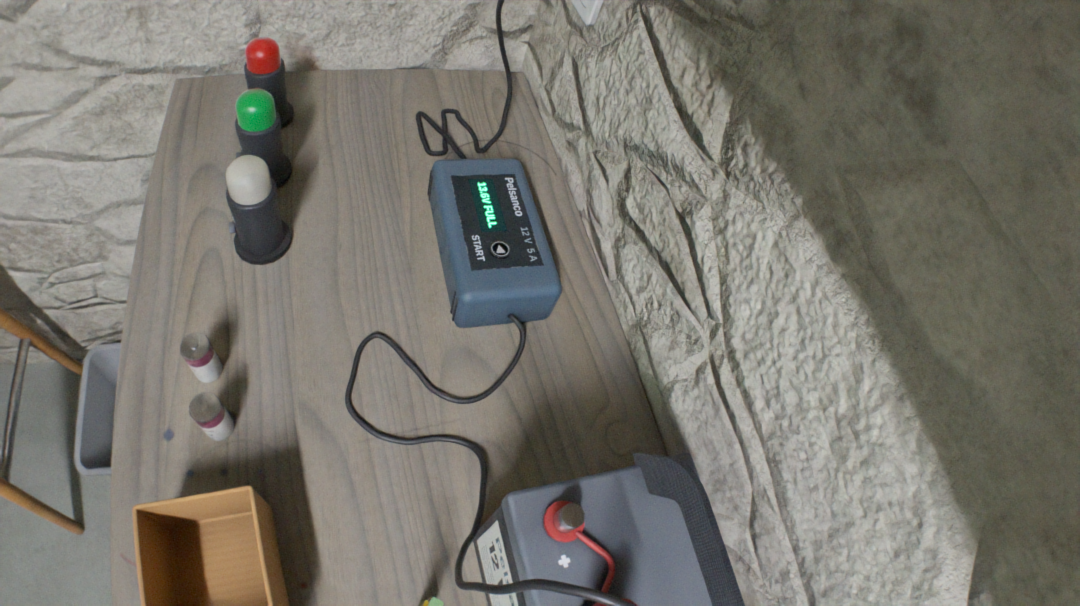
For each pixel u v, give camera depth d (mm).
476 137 673
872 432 292
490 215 533
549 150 702
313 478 422
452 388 496
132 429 397
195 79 628
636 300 552
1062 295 182
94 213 780
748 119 369
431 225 589
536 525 294
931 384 252
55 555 874
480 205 537
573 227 638
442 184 543
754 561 399
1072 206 174
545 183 666
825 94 300
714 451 446
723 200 408
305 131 621
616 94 544
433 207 569
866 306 292
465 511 439
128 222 824
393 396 478
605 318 579
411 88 707
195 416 376
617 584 286
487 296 486
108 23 537
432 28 705
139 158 727
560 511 285
